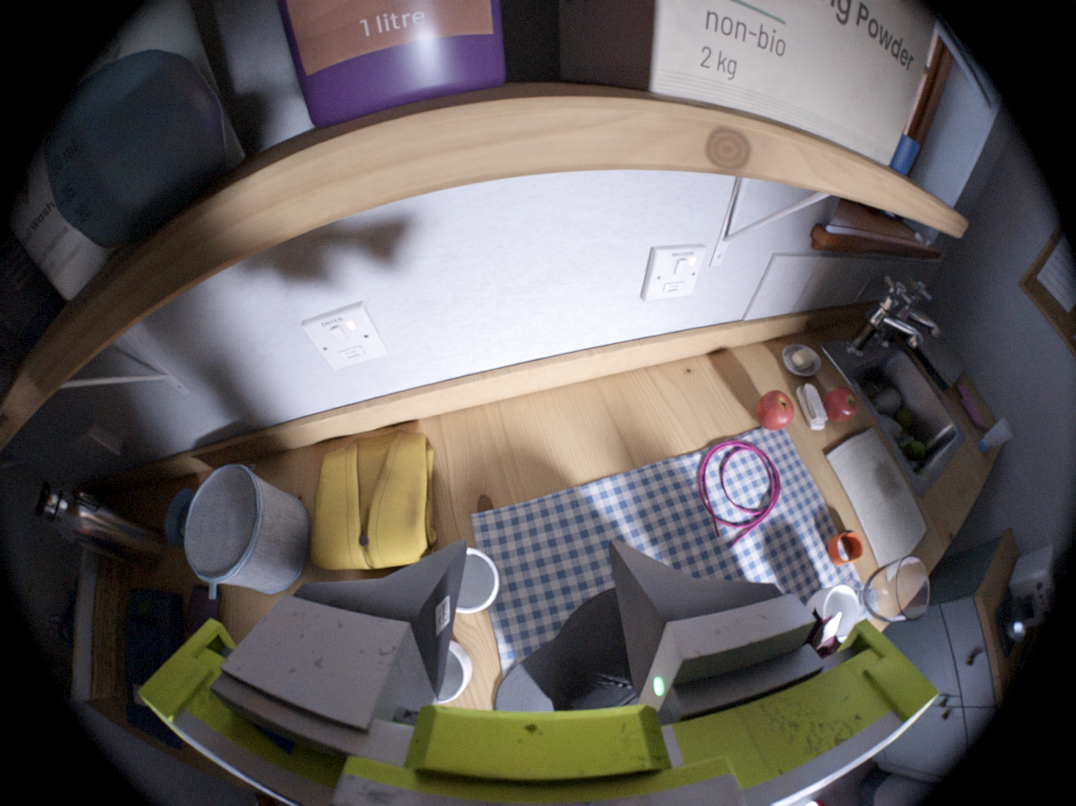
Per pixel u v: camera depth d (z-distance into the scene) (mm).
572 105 61
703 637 53
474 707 280
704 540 384
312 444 497
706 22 64
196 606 276
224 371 337
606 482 442
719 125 67
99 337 53
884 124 89
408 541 359
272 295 288
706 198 325
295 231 68
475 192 276
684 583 77
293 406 437
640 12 69
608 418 503
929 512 329
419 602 70
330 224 255
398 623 59
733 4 55
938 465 373
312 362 384
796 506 392
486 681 300
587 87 97
